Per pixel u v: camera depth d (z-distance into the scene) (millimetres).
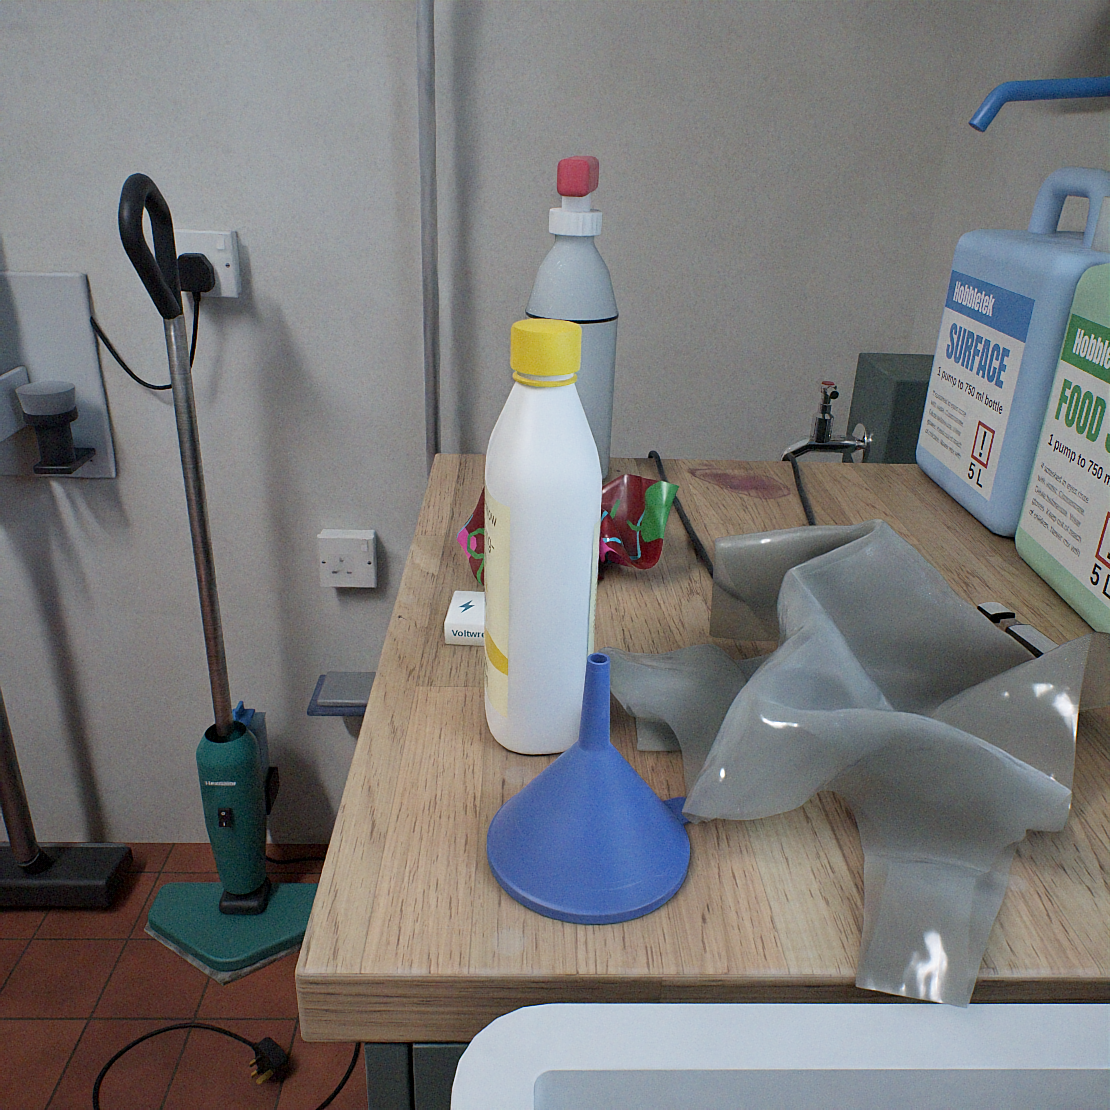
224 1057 1376
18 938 1557
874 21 1259
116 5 1227
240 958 1497
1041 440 717
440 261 1366
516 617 476
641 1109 354
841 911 417
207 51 1251
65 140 1289
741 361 1436
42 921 1591
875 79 1286
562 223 799
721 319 1410
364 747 512
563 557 463
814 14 1253
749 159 1322
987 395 797
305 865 1727
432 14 1179
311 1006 385
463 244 1357
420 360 1422
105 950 1541
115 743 1678
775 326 1416
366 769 495
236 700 1649
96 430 1437
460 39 1254
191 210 1329
